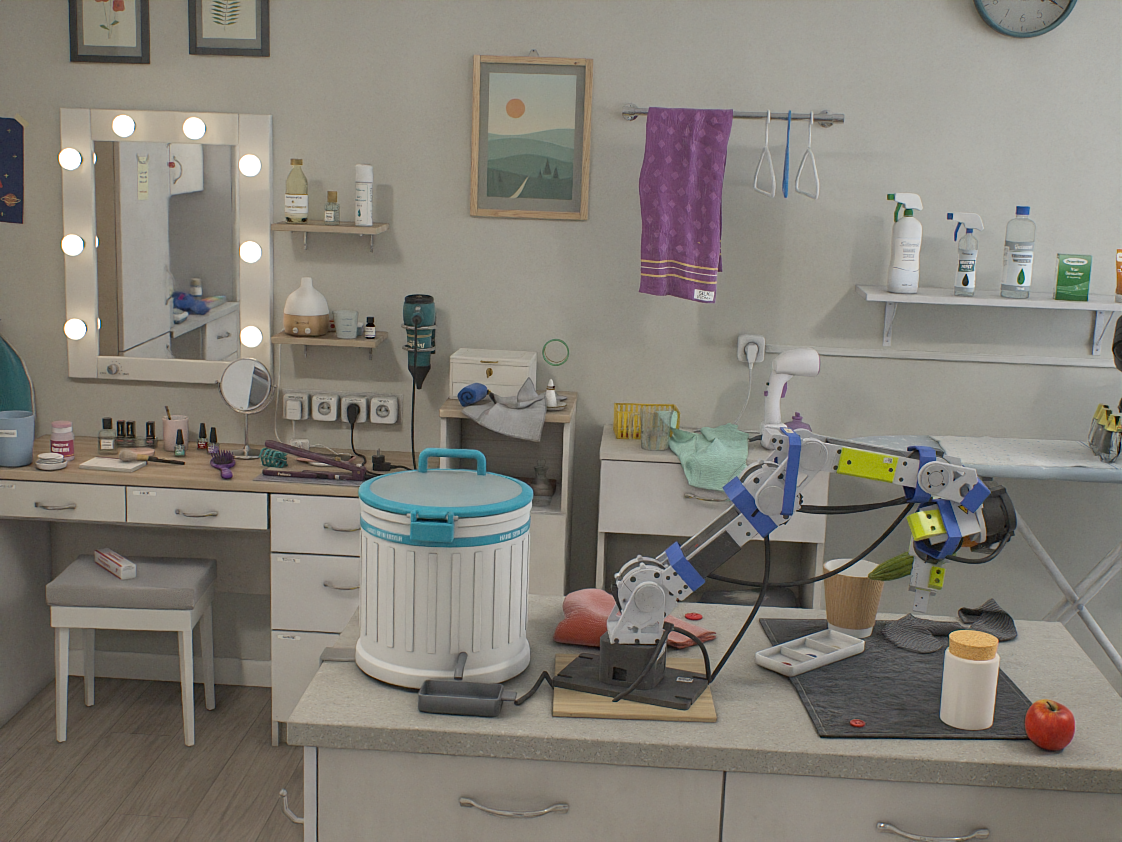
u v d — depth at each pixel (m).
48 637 4.483
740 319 4.231
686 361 4.265
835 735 2.047
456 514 2.104
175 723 4.245
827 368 4.242
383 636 2.174
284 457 4.104
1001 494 2.158
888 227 4.152
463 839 2.084
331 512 3.952
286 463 4.131
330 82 4.175
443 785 2.069
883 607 4.371
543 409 3.977
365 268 4.274
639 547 4.372
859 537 4.334
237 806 3.754
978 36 4.034
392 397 4.321
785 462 2.103
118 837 3.573
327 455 4.198
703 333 4.246
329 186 4.234
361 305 4.296
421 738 2.039
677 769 2.041
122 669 4.560
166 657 4.544
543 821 2.070
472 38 4.125
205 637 4.283
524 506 2.185
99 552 4.158
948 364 4.217
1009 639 2.461
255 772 3.950
